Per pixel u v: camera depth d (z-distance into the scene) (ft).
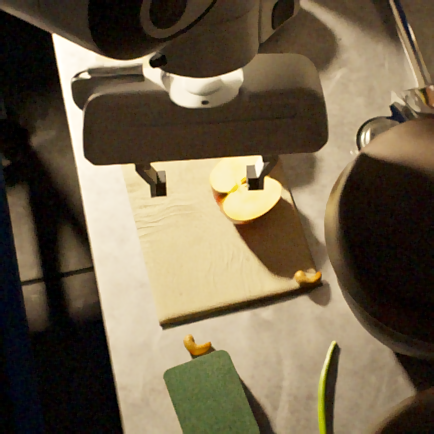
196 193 3.377
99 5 1.971
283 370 3.102
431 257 2.534
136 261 3.288
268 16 2.466
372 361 3.102
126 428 3.045
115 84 2.545
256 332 3.161
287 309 3.190
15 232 5.484
